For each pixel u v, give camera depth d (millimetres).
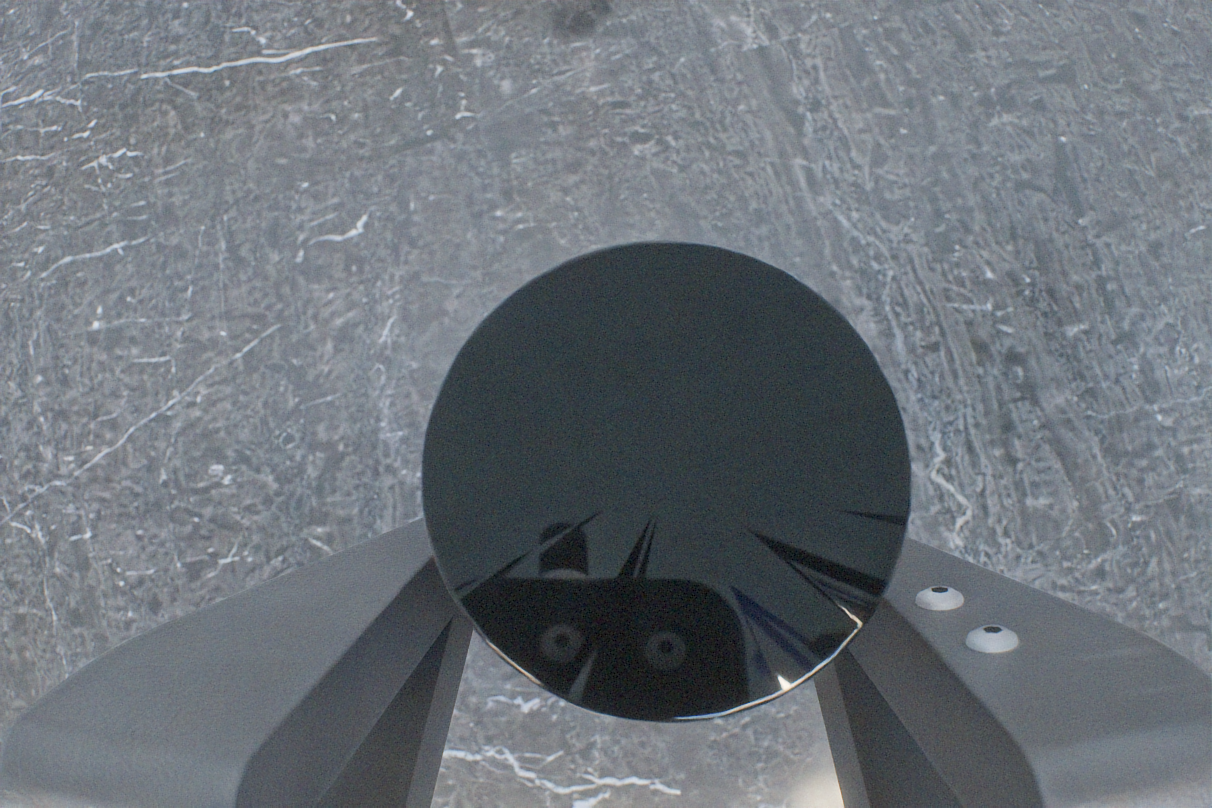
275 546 480
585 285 90
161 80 546
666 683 83
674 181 508
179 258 518
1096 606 448
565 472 86
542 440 87
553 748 451
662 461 87
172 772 71
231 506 485
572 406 87
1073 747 72
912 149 505
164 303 513
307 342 502
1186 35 513
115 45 555
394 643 107
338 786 113
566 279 90
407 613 111
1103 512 458
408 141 524
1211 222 486
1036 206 494
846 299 489
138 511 488
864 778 112
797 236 498
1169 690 78
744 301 90
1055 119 504
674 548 85
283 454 490
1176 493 457
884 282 490
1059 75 510
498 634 83
